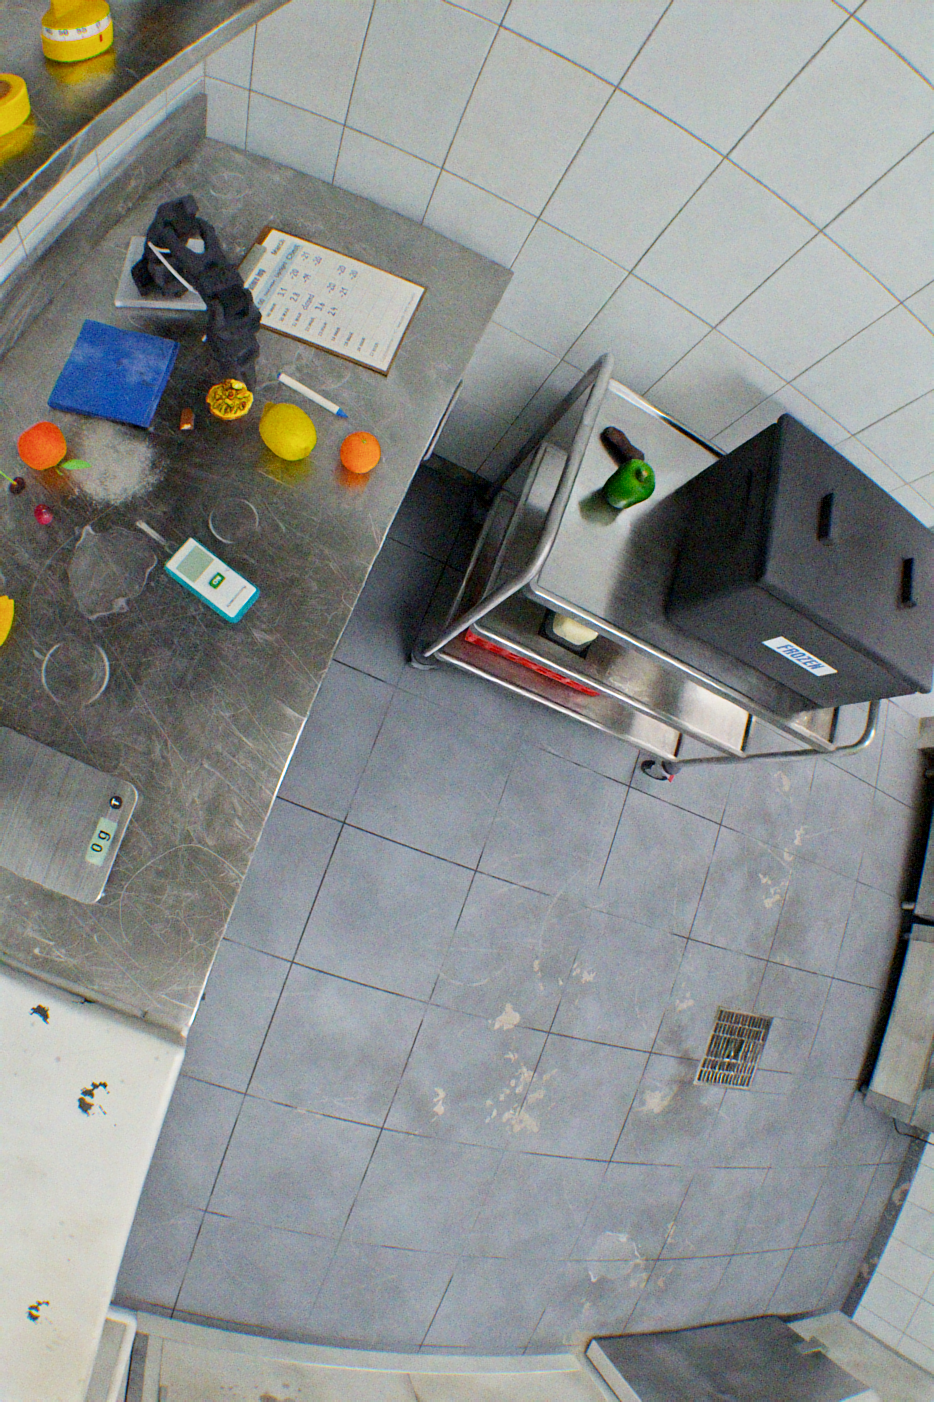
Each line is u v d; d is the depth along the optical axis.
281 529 0.880
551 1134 1.746
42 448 0.723
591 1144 1.783
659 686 1.481
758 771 2.188
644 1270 1.770
